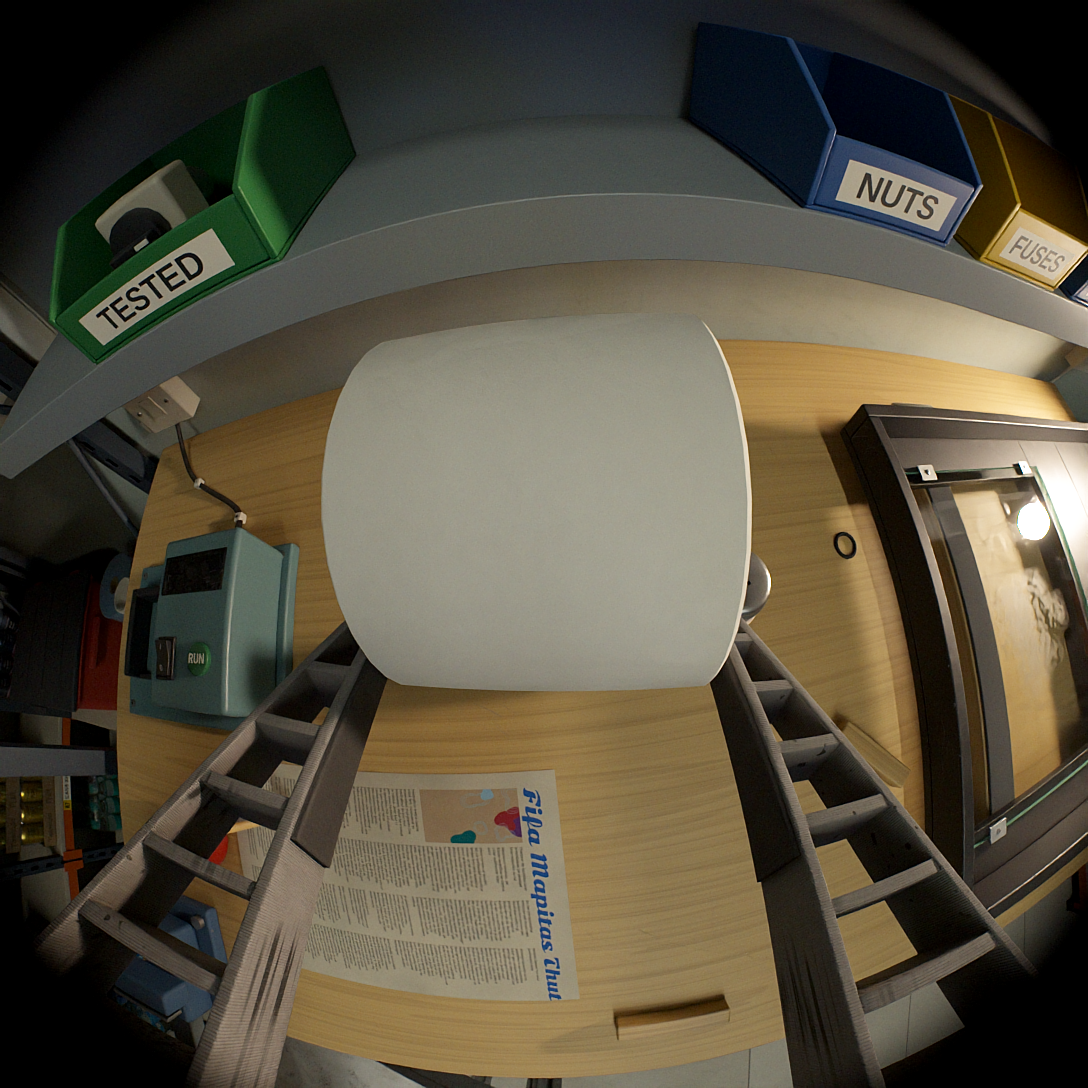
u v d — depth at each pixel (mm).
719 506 52
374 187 155
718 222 132
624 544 54
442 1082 234
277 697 61
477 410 57
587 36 131
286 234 133
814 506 330
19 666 509
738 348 399
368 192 153
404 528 57
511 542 56
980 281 125
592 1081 627
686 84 159
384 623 63
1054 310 121
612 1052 175
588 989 205
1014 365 383
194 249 110
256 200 107
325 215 149
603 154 149
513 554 56
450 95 165
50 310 97
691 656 62
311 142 135
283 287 138
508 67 151
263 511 372
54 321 101
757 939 207
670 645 61
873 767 235
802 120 96
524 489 55
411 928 231
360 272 143
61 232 89
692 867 239
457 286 343
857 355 393
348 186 163
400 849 257
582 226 137
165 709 290
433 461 56
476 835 260
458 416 57
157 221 115
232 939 215
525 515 55
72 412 149
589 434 54
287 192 126
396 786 276
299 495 374
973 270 120
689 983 198
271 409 423
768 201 128
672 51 137
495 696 298
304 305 151
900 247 123
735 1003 183
